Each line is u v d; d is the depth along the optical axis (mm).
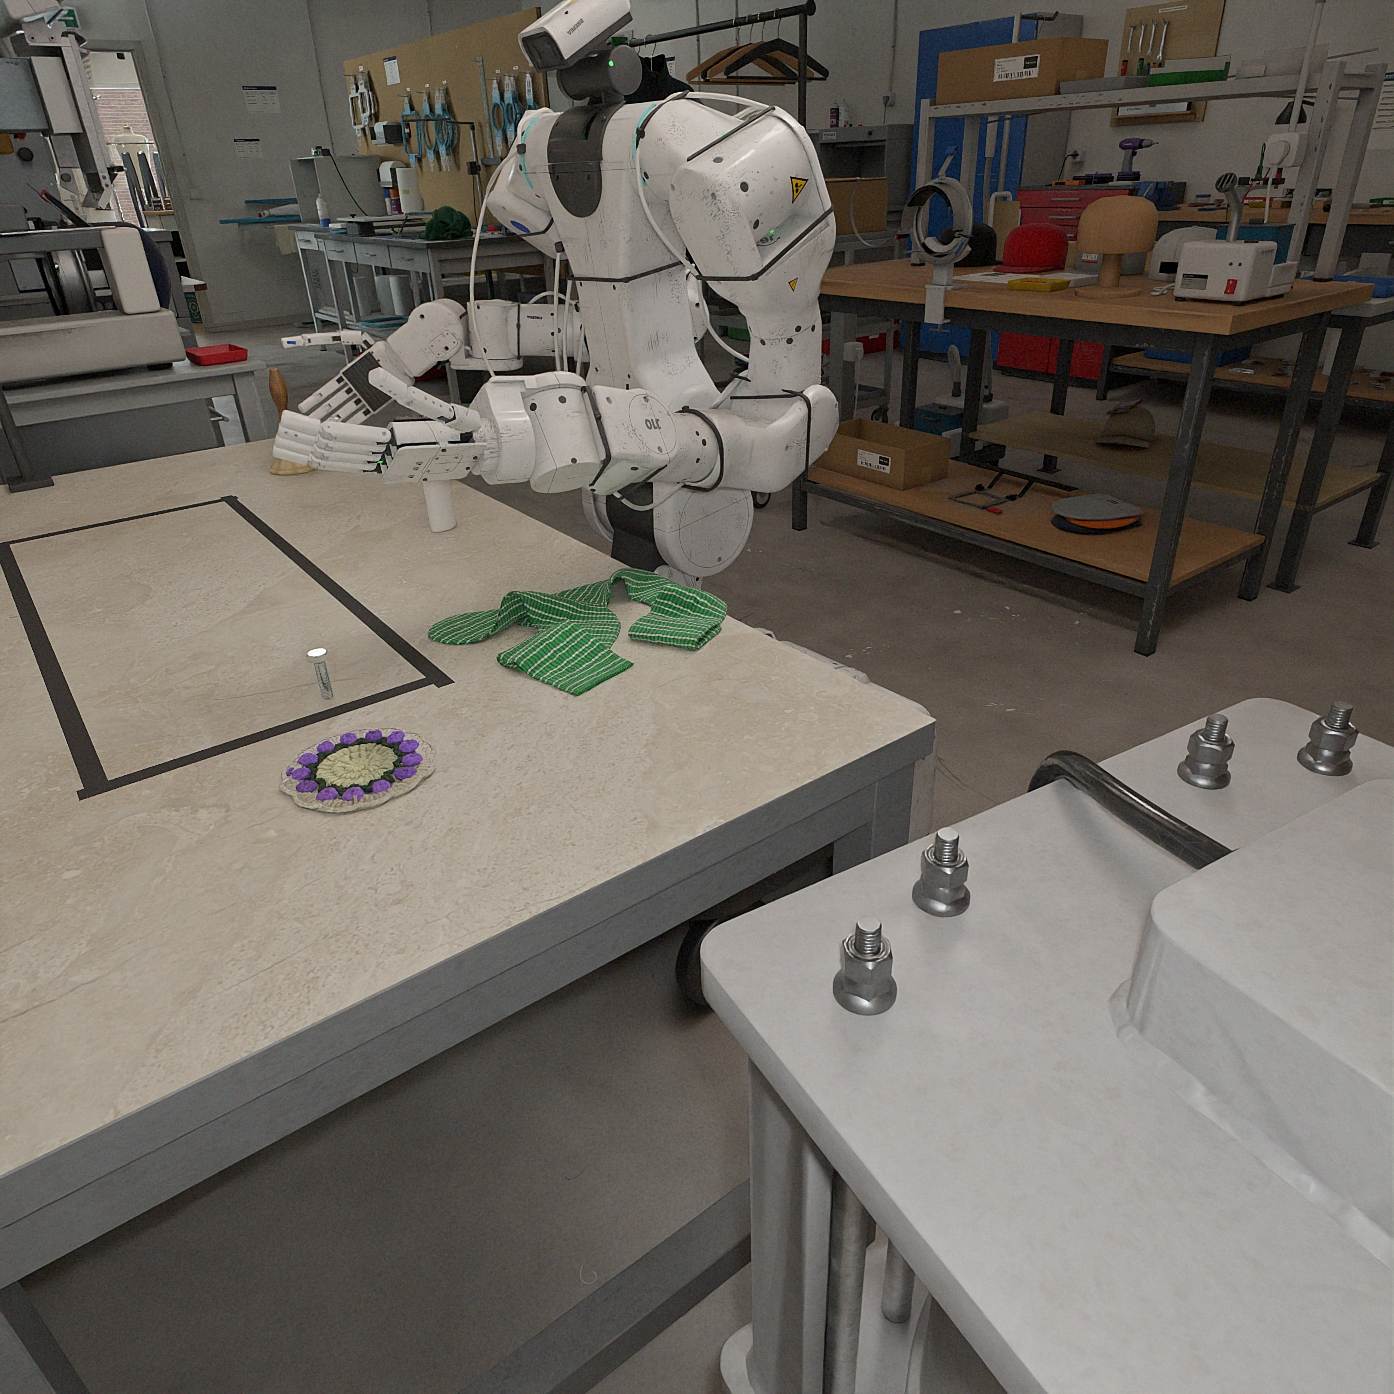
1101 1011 411
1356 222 3946
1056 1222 331
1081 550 2657
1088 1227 329
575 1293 1144
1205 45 4790
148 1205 537
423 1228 1222
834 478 3337
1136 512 2767
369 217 5796
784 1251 504
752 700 857
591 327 1260
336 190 6679
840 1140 365
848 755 772
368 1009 567
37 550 1281
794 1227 482
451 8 8869
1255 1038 343
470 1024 634
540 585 1111
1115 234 2252
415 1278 1167
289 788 751
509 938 613
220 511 1405
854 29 6382
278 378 1525
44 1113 499
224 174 8275
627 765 771
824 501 3760
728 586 3039
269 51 8154
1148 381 5473
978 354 3452
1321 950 358
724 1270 966
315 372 6664
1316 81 2165
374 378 741
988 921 461
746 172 982
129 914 634
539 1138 1329
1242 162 4836
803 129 1009
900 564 3152
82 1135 488
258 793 754
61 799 756
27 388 1664
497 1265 1177
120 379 1710
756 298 1045
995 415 3940
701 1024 1496
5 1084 517
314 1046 553
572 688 880
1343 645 2539
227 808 737
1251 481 2950
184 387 1768
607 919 676
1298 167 4655
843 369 4123
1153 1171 346
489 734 821
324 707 873
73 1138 486
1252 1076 349
